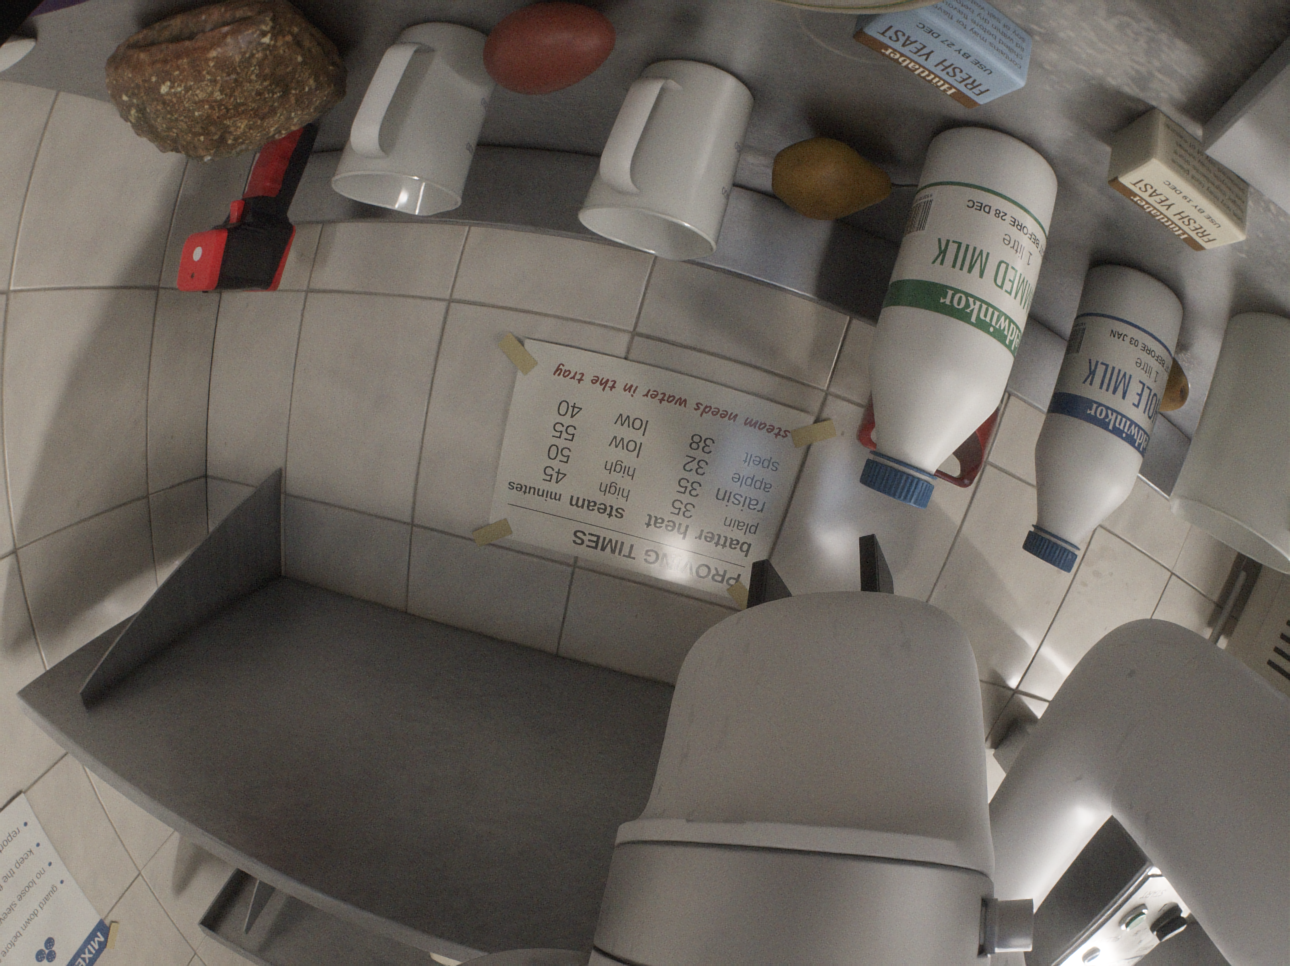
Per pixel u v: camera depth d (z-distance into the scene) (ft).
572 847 1.189
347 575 1.849
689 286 1.415
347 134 0.950
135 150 0.526
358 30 0.439
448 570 1.838
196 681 1.146
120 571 1.251
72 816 1.017
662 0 0.432
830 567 1.811
